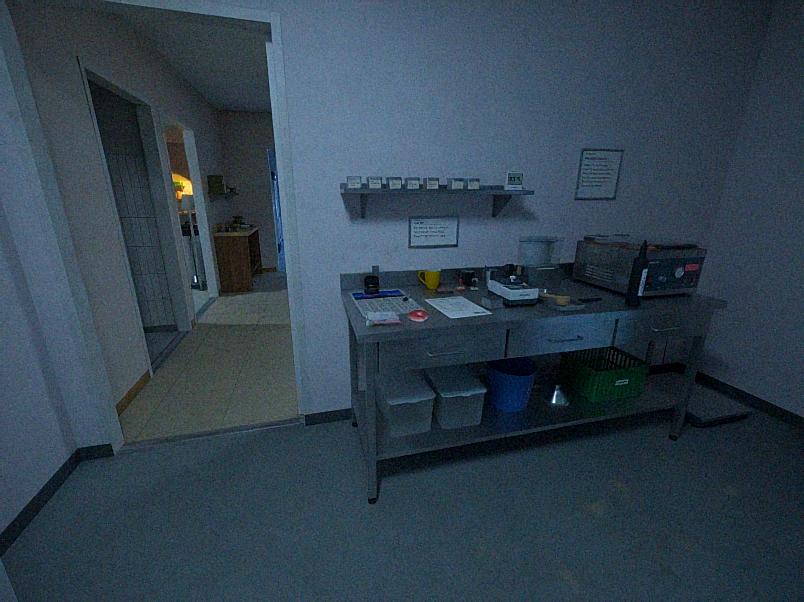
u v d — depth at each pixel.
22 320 1.569
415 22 1.712
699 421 2.139
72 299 1.667
